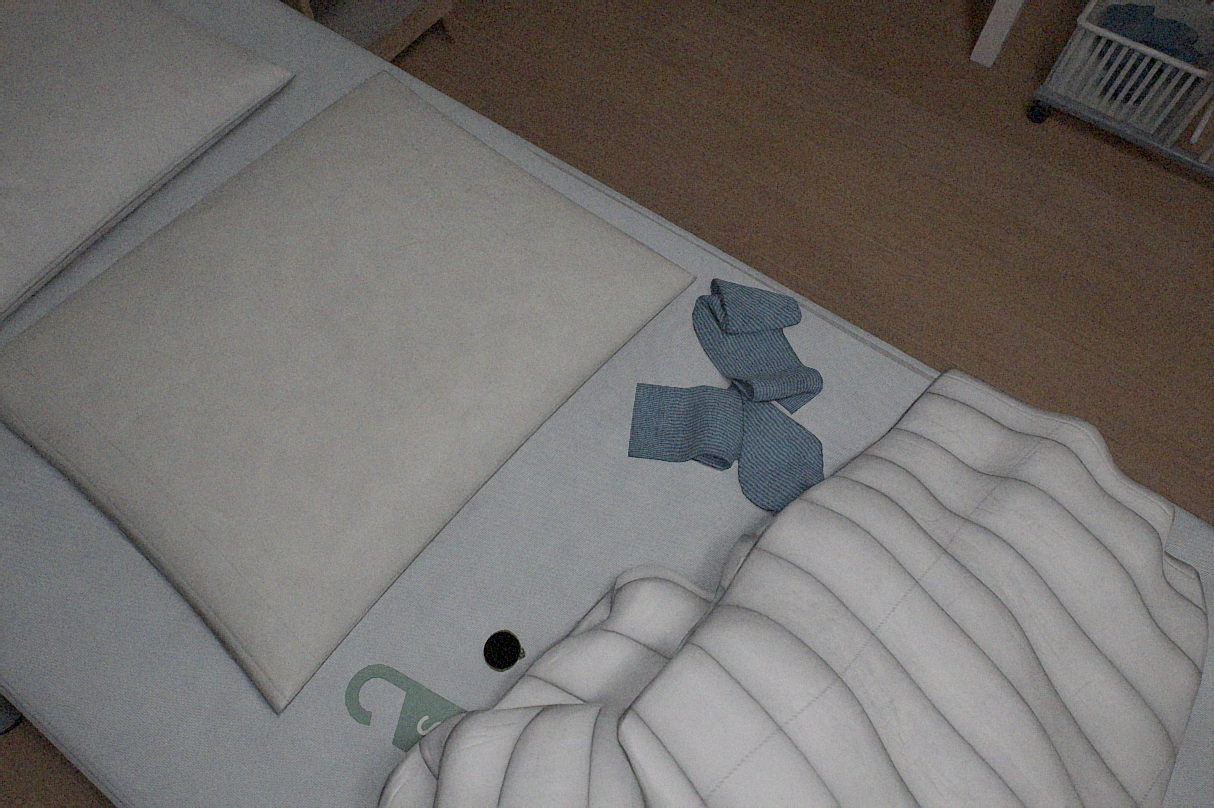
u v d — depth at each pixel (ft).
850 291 5.519
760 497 3.155
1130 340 5.359
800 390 3.292
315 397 2.963
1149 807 2.545
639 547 3.091
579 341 3.173
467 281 3.193
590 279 3.265
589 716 2.300
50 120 3.515
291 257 3.192
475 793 2.175
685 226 5.753
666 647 2.657
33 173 3.427
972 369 5.259
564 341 3.153
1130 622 2.671
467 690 2.862
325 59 4.181
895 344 5.338
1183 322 5.422
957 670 2.338
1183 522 3.146
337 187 3.358
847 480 2.863
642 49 6.524
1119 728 2.561
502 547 3.088
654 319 3.535
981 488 2.924
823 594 2.456
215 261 3.185
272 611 2.719
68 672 2.863
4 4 3.856
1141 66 5.684
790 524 2.656
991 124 6.186
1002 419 3.153
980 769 2.207
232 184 3.439
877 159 6.031
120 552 3.070
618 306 3.259
